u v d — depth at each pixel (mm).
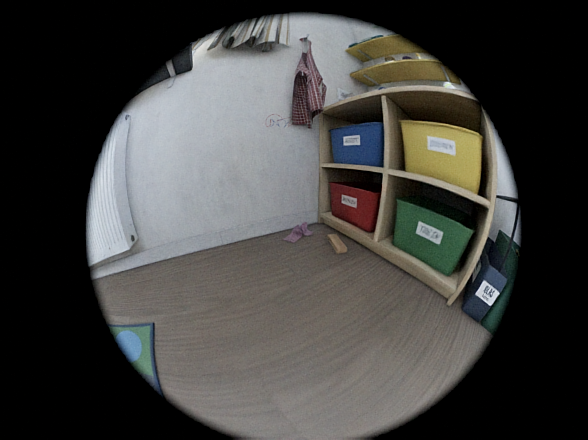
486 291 111
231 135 433
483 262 161
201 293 327
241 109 399
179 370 103
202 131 364
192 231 489
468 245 270
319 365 186
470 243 248
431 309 245
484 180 149
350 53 377
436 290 294
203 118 339
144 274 322
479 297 132
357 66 473
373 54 313
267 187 596
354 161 517
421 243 347
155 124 218
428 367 107
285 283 395
